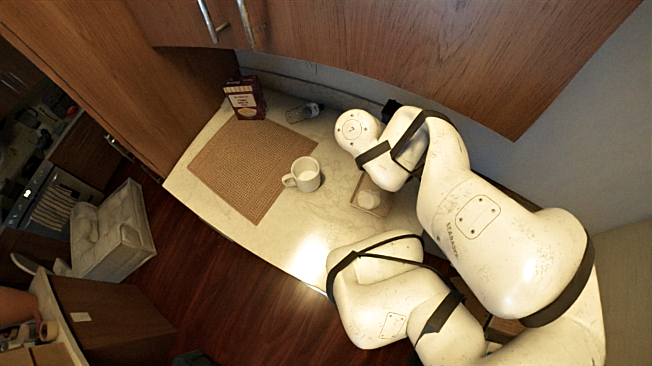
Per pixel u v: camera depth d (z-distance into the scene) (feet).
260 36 1.030
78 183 4.166
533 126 1.568
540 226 0.358
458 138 0.779
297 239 2.155
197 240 5.038
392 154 1.015
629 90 0.652
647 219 1.053
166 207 5.437
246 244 2.127
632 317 0.858
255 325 4.157
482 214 0.477
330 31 0.860
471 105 0.838
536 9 0.354
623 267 1.204
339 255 1.129
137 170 6.053
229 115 2.916
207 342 3.847
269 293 4.521
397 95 2.290
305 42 0.971
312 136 2.700
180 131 2.459
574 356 0.224
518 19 0.420
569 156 1.471
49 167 3.064
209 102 2.749
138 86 1.586
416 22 0.653
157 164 2.264
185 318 4.074
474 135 2.159
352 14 0.740
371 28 0.766
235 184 2.420
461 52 0.661
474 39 0.584
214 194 2.376
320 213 2.273
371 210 2.249
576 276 0.294
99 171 5.013
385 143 1.063
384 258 1.023
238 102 2.517
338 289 0.933
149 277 4.466
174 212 5.373
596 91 0.863
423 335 0.641
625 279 1.120
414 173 1.122
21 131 2.630
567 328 0.297
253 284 4.604
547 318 0.309
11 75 1.761
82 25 0.763
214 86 2.694
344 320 0.810
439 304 0.697
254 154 2.593
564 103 1.157
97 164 4.863
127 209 4.633
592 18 0.255
